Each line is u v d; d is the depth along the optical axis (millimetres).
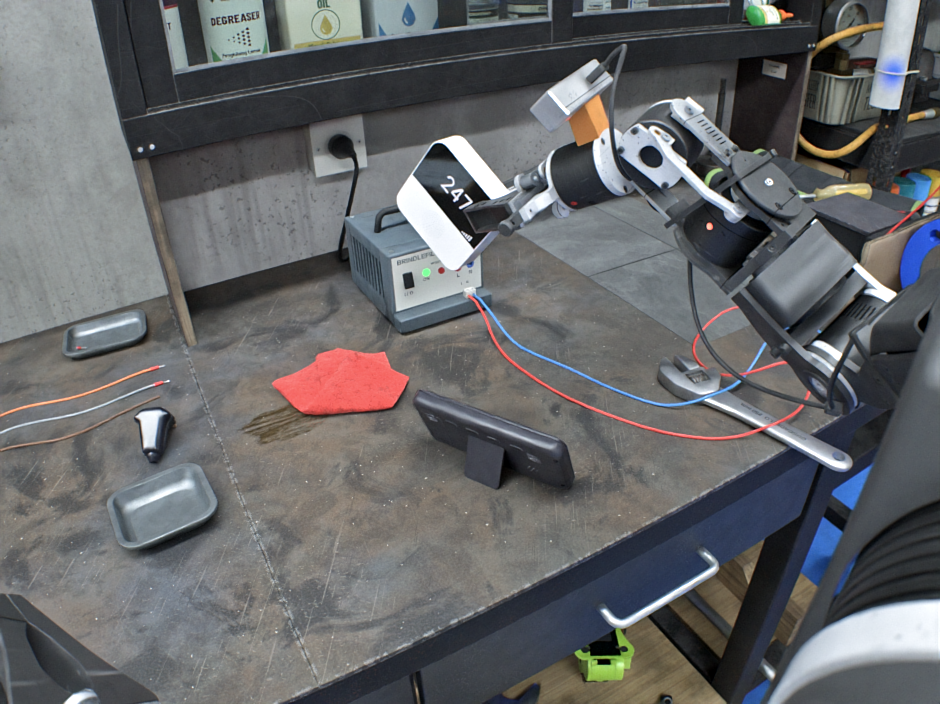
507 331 918
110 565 604
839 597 157
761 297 477
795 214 470
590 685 1176
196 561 608
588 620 689
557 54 978
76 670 282
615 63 1035
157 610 562
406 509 657
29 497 680
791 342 479
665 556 705
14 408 814
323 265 1109
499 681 662
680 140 491
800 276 467
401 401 800
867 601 136
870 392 436
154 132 766
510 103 1183
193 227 1017
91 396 831
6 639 261
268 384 839
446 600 567
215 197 1012
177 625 550
